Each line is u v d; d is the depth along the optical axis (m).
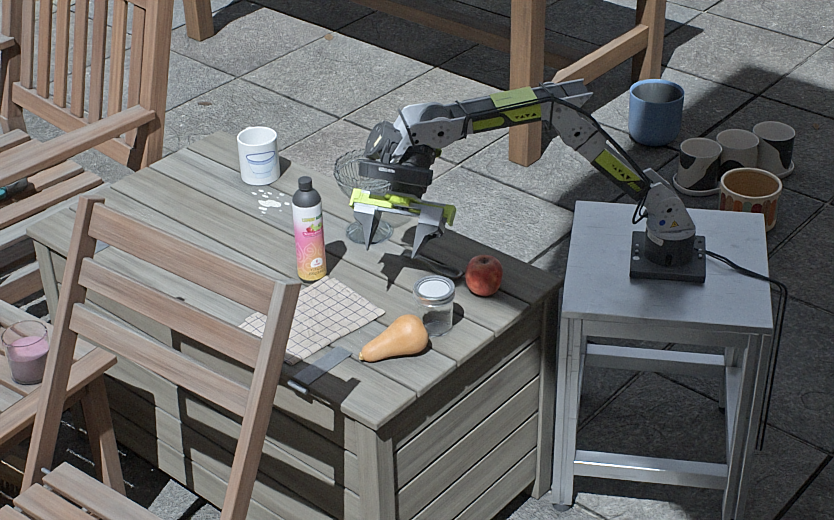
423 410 2.264
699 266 2.517
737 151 3.699
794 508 2.709
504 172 3.859
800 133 4.021
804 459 2.829
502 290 2.435
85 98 4.306
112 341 2.077
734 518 2.653
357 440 2.199
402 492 2.307
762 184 3.600
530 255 3.497
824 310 3.277
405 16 4.402
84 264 2.103
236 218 2.656
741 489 2.600
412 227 2.616
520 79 3.741
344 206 2.687
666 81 3.972
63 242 2.595
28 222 2.909
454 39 4.630
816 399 2.991
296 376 2.232
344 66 4.467
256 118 4.168
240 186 2.760
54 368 2.135
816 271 3.411
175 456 2.679
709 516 2.694
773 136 3.847
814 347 3.149
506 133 4.061
